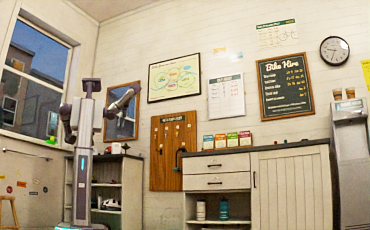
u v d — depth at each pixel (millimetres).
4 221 2269
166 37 3367
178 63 3162
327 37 2424
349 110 1983
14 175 2496
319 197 1758
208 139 2717
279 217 1848
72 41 3563
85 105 2375
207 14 3185
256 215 1922
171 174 2830
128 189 2732
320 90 2388
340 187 1843
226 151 2152
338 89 2097
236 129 2669
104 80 3658
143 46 3499
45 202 2785
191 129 2864
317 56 2476
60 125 3344
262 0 2904
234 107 2722
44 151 2905
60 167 3077
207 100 2889
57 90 3369
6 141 2477
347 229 1726
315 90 2411
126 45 3645
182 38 3253
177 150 2819
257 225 1897
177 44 3261
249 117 2641
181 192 2749
